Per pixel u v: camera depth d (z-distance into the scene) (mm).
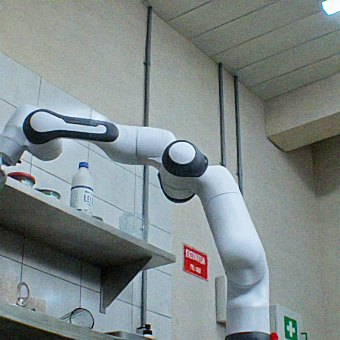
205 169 1962
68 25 3163
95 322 2744
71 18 3195
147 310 3024
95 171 3018
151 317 3030
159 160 2030
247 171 4117
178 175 1950
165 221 3320
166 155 1947
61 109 2954
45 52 2983
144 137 2025
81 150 2984
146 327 2313
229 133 4075
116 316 2854
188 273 3360
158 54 3707
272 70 4268
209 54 4128
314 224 4657
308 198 4695
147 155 2028
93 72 3216
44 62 2960
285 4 3733
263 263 1820
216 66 4185
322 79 4343
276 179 4389
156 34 3749
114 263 2806
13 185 2217
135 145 2019
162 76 3677
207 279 3466
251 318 1771
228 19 3848
